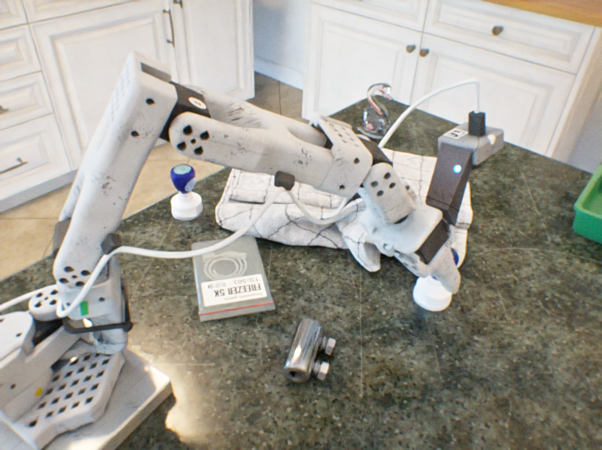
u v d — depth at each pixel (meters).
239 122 0.320
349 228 0.518
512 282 0.503
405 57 1.999
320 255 0.528
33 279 0.490
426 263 0.397
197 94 0.300
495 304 0.479
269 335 0.443
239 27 2.452
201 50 2.339
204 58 2.373
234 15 2.399
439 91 0.379
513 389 0.406
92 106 2.052
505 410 0.391
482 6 1.707
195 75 2.383
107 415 0.360
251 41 2.547
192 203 0.565
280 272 0.507
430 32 1.875
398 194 0.347
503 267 0.521
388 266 0.518
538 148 1.798
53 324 0.346
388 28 1.995
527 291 0.494
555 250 0.544
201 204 0.577
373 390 0.402
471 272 0.514
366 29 2.064
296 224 0.538
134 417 0.363
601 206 0.607
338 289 0.490
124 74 0.279
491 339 0.446
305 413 0.385
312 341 0.413
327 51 2.258
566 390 0.406
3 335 0.325
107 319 0.351
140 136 0.268
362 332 0.448
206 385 0.402
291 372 0.404
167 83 0.271
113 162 0.271
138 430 0.370
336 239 0.533
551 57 1.627
